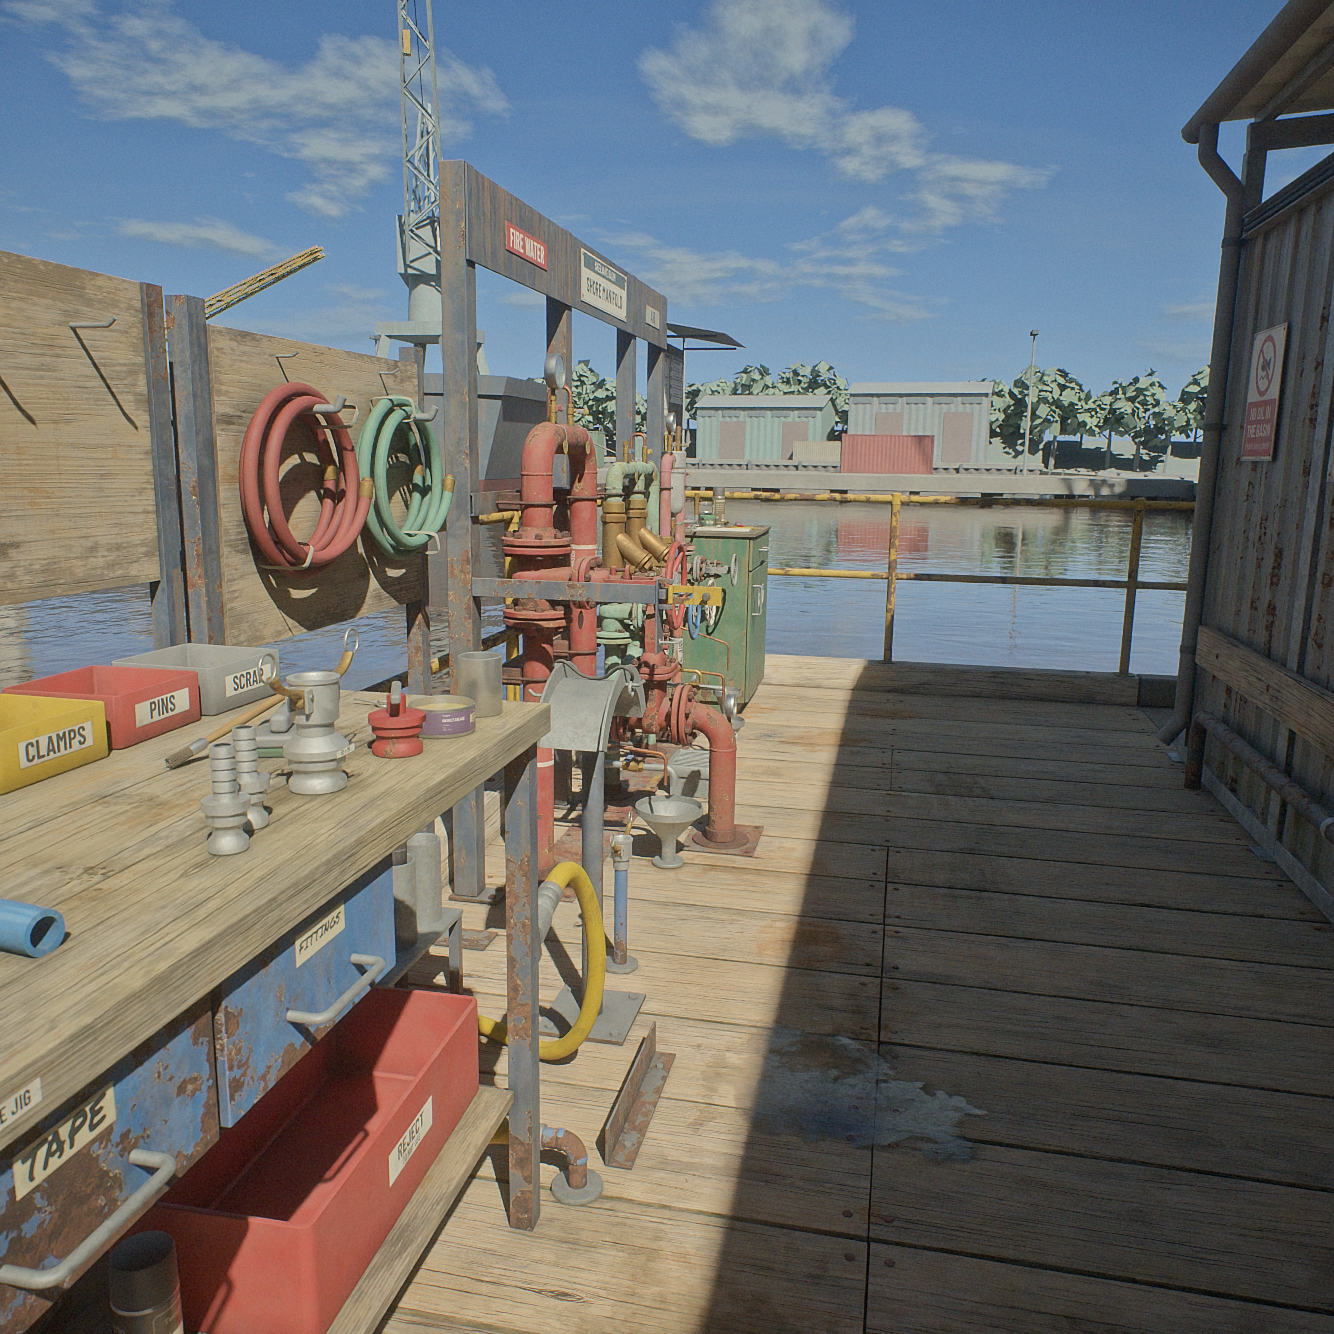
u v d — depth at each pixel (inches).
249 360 75.94
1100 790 167.53
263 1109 62.23
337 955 42.69
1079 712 219.58
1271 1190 75.77
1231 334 168.21
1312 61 145.61
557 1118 82.72
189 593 73.14
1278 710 134.81
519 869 66.11
